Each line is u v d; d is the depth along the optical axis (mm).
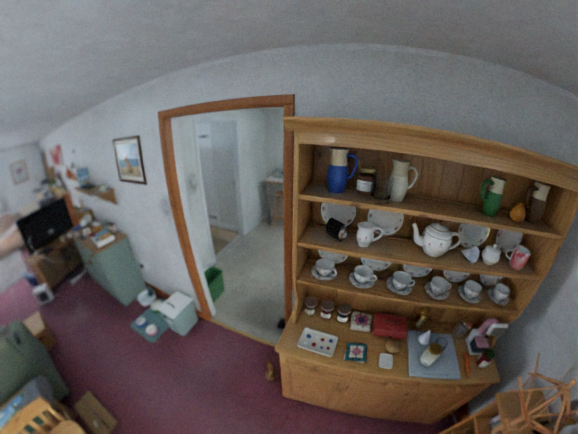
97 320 1658
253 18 536
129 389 1110
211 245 2823
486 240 800
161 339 1673
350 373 885
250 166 3578
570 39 170
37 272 1611
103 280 1902
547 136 539
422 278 961
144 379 1241
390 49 694
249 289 2498
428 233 771
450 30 441
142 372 1296
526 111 554
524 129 587
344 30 617
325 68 817
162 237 1708
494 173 691
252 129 3423
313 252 1161
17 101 524
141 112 1267
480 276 843
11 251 2157
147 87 1167
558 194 506
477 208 725
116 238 1867
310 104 904
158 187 1476
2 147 1640
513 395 470
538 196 535
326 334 1044
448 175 779
